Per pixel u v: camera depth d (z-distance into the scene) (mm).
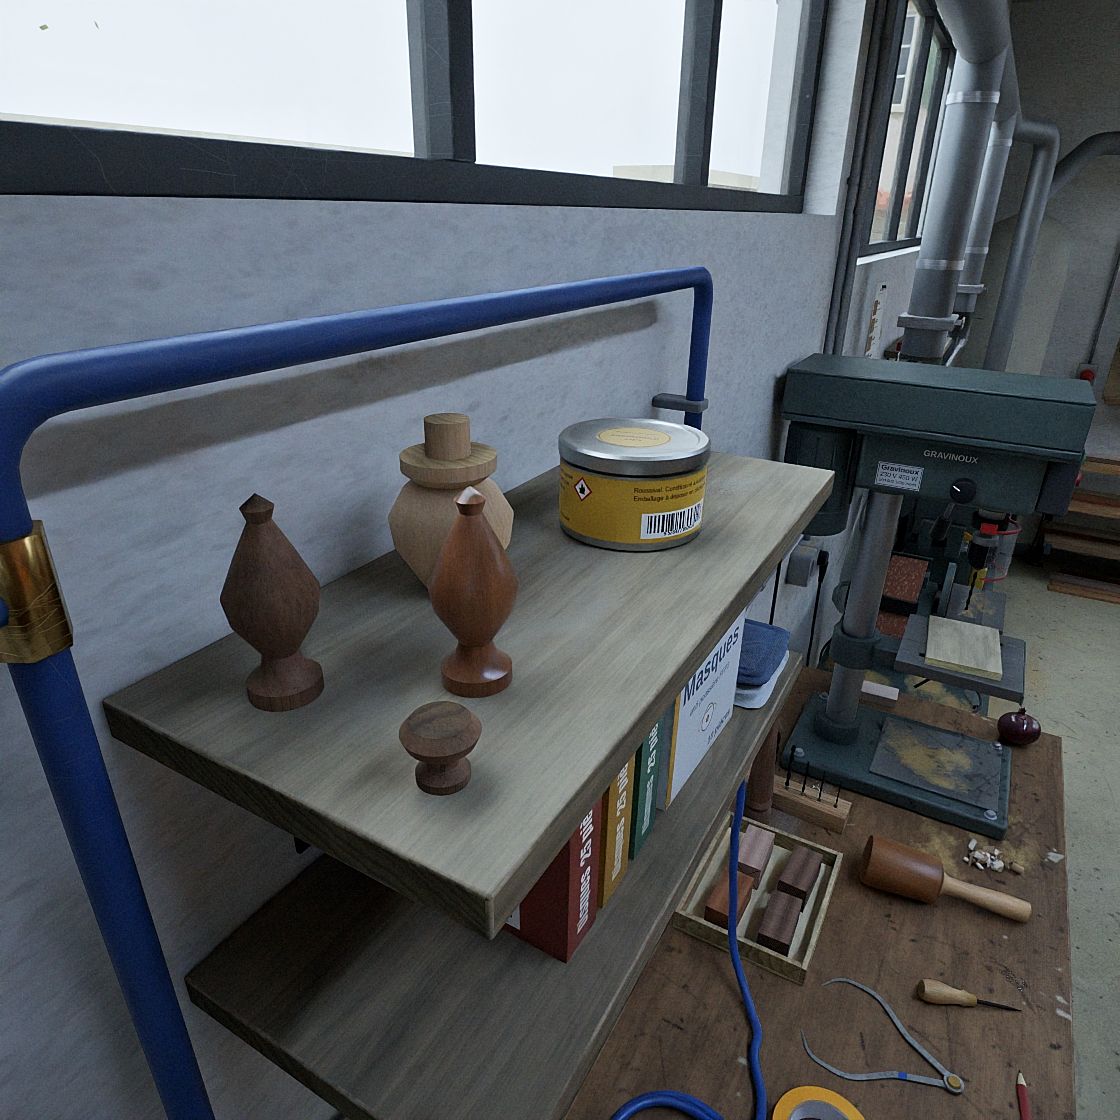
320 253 403
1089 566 4420
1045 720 3075
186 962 431
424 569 424
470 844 271
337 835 284
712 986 1076
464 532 328
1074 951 2098
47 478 308
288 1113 547
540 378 626
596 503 499
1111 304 3941
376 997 419
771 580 1630
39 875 342
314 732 328
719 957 1119
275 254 379
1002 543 4612
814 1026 1024
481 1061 388
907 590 2074
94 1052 389
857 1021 1030
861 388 1210
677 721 527
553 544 517
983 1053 991
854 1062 979
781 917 1125
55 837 345
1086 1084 1769
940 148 1695
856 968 1104
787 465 688
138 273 322
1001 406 1122
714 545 519
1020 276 3449
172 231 331
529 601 441
